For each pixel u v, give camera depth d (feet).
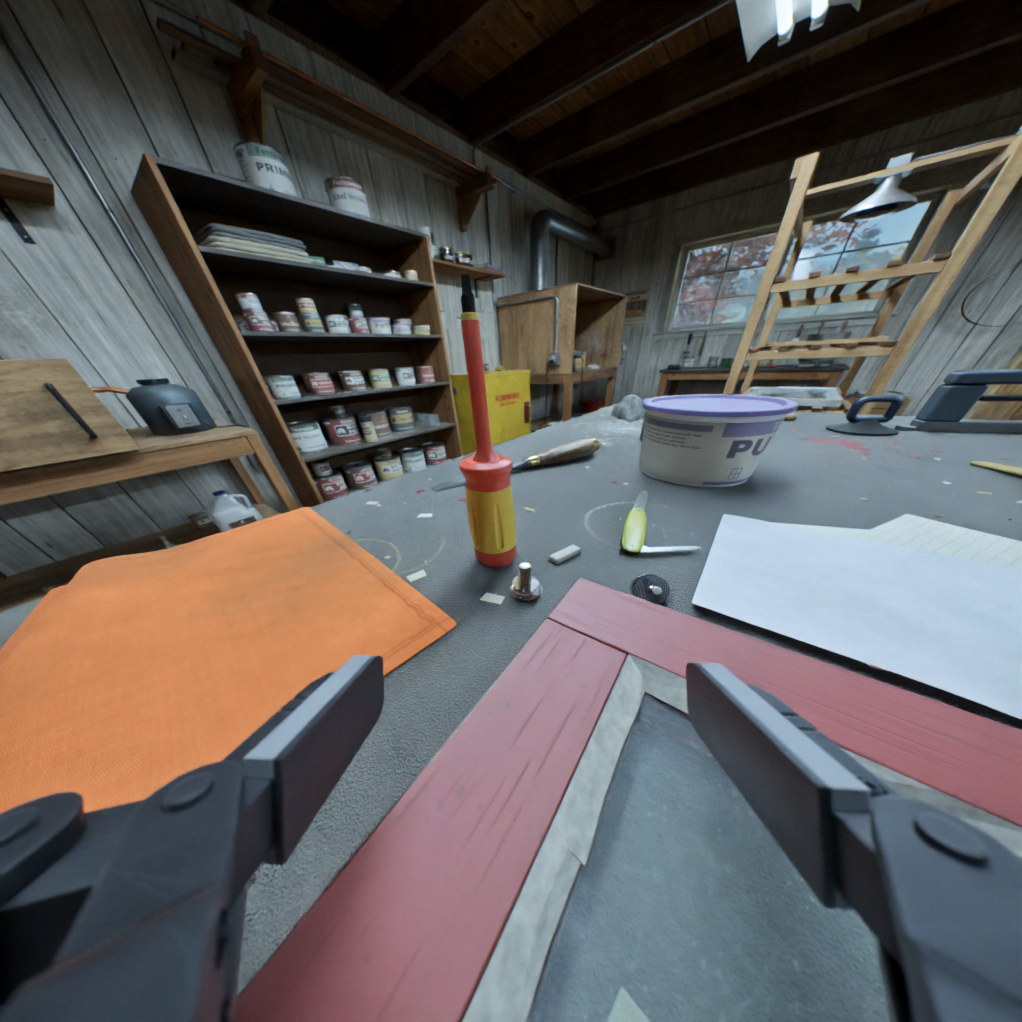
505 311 8.537
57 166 3.398
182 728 0.429
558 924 0.235
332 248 5.405
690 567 0.699
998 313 7.293
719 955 0.252
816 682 0.356
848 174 7.529
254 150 3.846
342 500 1.146
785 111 6.367
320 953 0.208
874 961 0.247
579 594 0.505
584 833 0.266
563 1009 0.235
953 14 5.036
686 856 0.302
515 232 8.353
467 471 0.582
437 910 0.222
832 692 0.345
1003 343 7.448
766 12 3.620
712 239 9.529
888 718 0.319
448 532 0.895
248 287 4.781
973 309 7.455
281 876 0.303
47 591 3.515
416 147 5.386
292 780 0.177
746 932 0.262
